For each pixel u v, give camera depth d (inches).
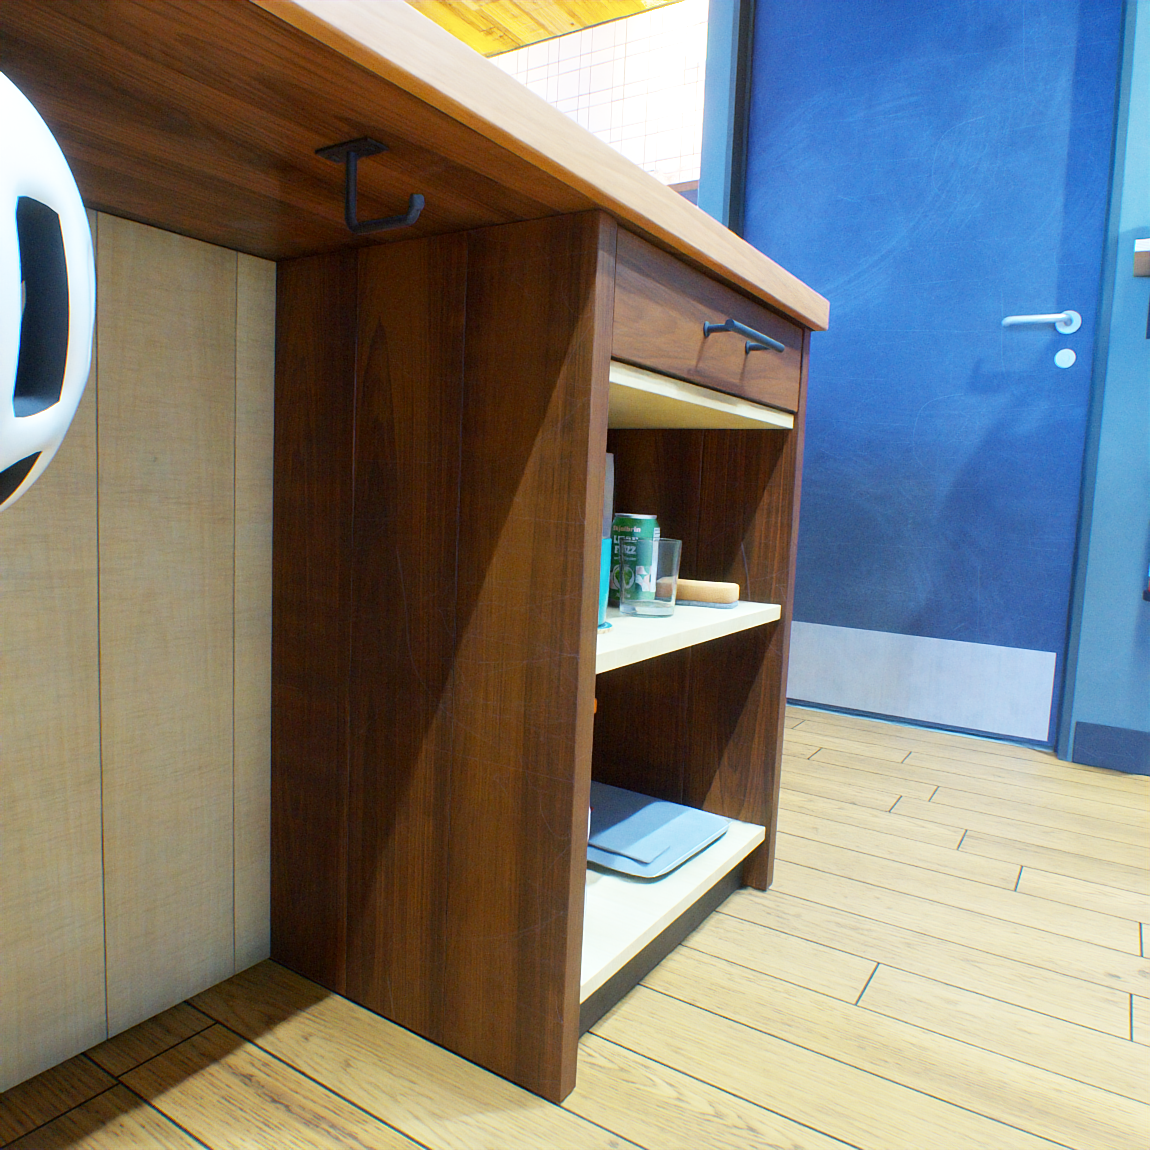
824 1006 38.72
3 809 29.89
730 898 48.96
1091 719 77.37
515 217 29.88
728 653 50.21
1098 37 76.38
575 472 29.60
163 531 34.10
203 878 37.04
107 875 33.34
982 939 45.31
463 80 21.14
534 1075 32.16
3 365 13.33
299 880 38.95
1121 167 73.47
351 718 36.42
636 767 54.04
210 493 35.72
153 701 34.38
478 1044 33.61
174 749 35.35
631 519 43.90
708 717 51.15
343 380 35.50
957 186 83.58
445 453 32.72
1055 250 79.37
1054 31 78.22
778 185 93.24
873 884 51.48
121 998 34.25
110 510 32.21
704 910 45.94
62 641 31.14
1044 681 82.00
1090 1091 33.46
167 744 35.06
